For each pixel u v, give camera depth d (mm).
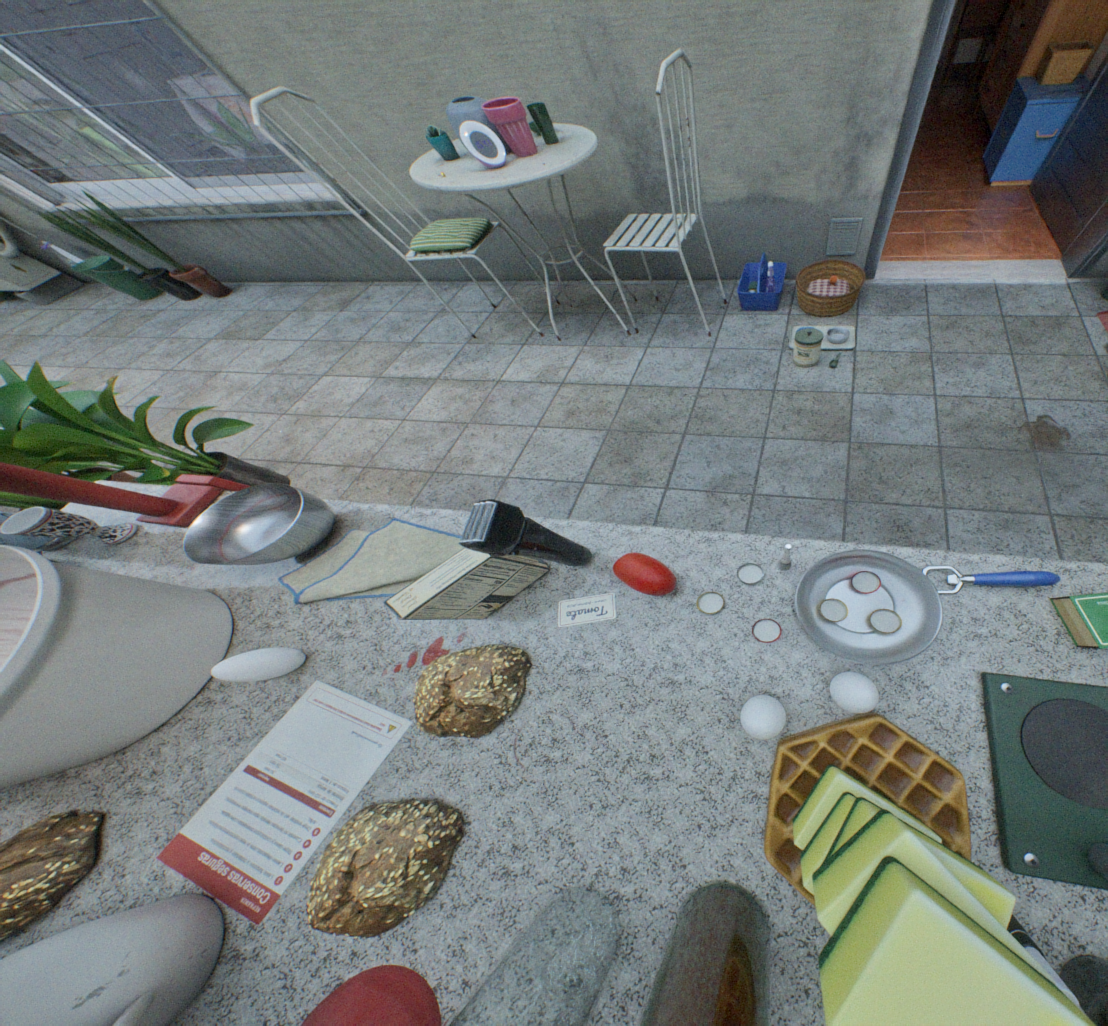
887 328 1720
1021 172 2218
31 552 299
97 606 302
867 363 1615
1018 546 1163
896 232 2123
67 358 2127
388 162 1636
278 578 411
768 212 1664
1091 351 1551
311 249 2122
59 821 302
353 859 255
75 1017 207
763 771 292
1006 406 1440
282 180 1758
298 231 2018
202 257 2265
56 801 319
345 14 1219
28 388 1037
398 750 319
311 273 2292
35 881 273
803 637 339
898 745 280
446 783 304
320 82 1395
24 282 2366
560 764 305
